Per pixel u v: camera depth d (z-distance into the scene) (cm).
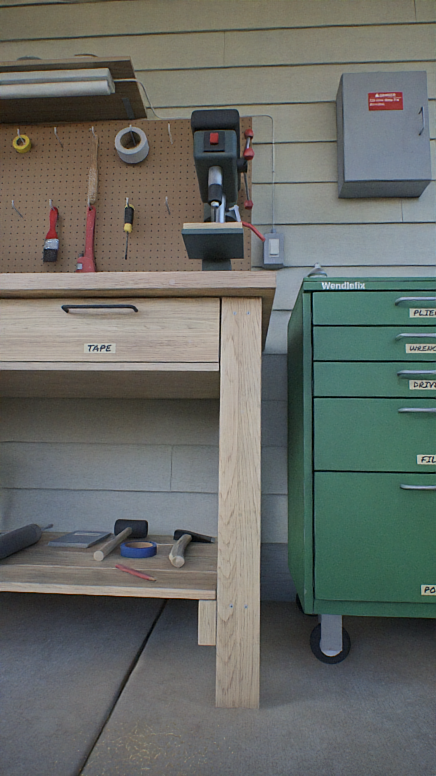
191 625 132.7
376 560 105.6
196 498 158.8
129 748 78.2
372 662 111.2
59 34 183.0
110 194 167.3
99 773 72.0
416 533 105.7
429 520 105.8
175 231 164.0
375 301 112.7
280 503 156.7
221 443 97.0
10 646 116.7
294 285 165.1
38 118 176.7
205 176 136.4
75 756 75.8
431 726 85.5
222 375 98.7
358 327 112.2
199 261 162.1
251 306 100.1
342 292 113.5
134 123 170.1
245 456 96.3
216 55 177.7
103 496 161.0
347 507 107.4
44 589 96.3
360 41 174.8
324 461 108.9
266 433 159.2
